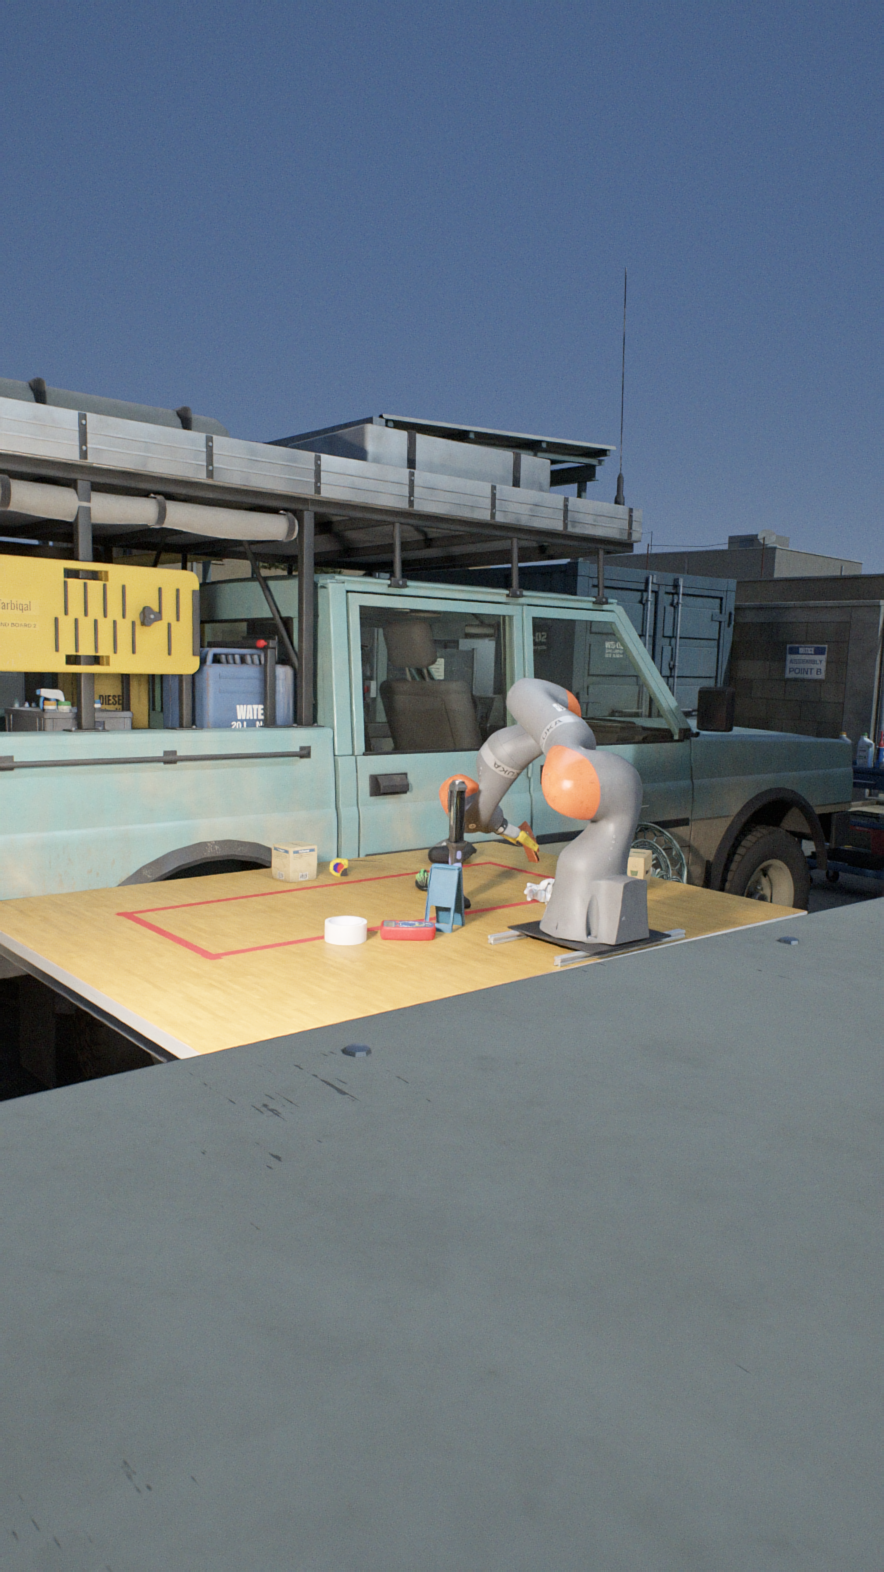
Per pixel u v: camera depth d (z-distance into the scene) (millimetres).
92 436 3069
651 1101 334
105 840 3173
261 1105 321
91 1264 238
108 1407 194
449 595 4037
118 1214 258
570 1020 406
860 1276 243
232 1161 286
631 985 452
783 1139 311
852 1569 166
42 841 3056
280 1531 169
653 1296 232
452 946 2573
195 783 3360
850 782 5833
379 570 5706
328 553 5168
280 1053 363
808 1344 219
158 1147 293
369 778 3778
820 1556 168
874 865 7455
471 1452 186
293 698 3737
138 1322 218
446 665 8816
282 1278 234
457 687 4339
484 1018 405
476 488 3994
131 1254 242
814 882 7856
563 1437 190
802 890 5612
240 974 2300
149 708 4837
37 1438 186
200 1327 217
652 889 3292
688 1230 260
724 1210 270
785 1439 192
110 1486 176
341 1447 186
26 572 2952
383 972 2346
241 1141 298
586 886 2564
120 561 13636
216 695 3539
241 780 3463
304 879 3245
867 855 7654
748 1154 301
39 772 3055
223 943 2536
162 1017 2021
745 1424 195
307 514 3588
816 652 10935
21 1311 221
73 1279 232
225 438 3330
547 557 4985
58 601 3014
